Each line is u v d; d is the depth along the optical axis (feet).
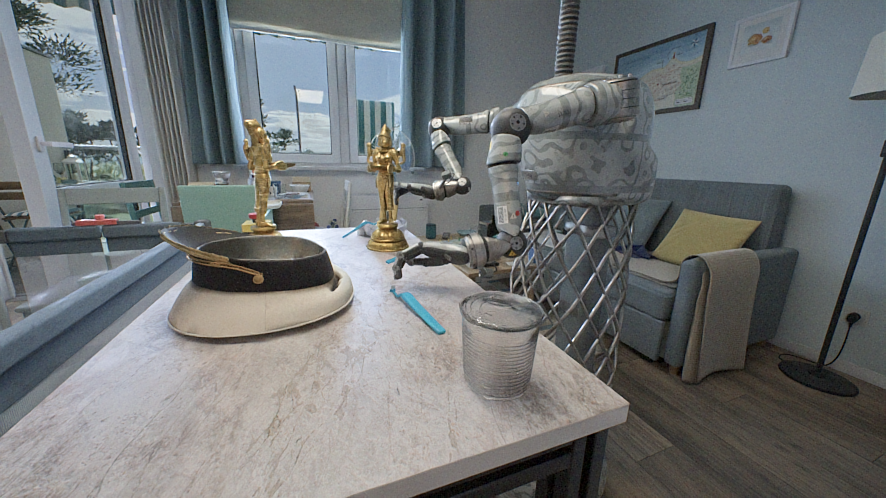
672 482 3.403
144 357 1.248
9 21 4.502
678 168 7.553
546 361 1.275
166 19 6.710
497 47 9.880
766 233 5.692
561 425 0.964
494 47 9.846
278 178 8.506
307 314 1.471
